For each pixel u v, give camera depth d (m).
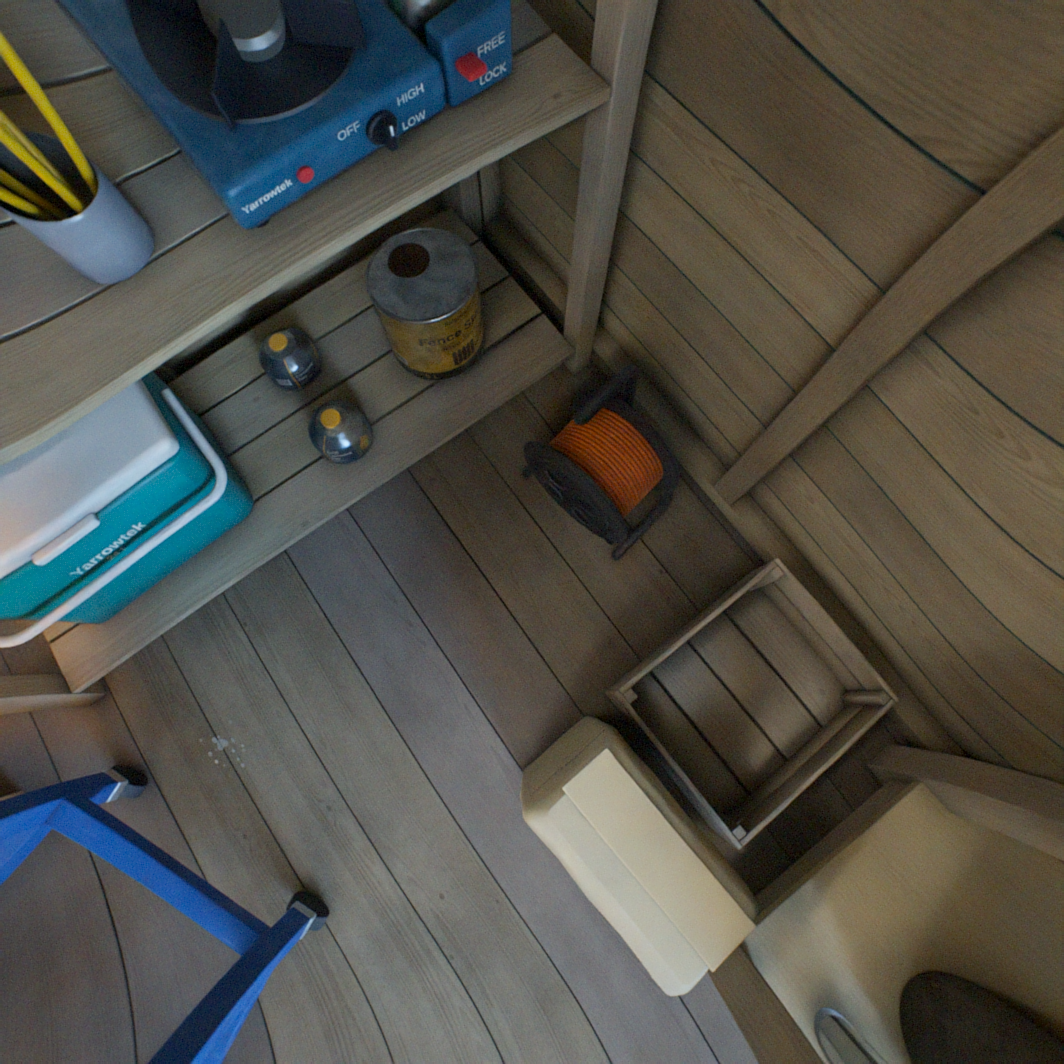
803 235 0.671
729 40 0.608
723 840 1.030
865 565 0.955
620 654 1.120
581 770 0.677
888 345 0.604
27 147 0.534
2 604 0.825
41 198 0.546
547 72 0.644
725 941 0.626
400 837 1.049
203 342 1.233
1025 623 0.735
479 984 0.983
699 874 0.644
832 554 1.022
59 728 1.114
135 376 0.571
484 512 1.200
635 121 0.788
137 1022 0.995
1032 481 0.613
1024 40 0.469
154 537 0.885
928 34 0.495
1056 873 0.881
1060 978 0.857
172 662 1.141
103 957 1.018
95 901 1.038
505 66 0.612
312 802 1.069
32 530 0.765
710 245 0.822
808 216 0.649
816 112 0.572
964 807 0.852
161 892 0.849
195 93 0.551
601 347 1.238
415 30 0.592
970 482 0.673
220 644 1.148
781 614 1.121
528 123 0.624
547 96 0.634
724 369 0.975
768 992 0.730
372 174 0.612
